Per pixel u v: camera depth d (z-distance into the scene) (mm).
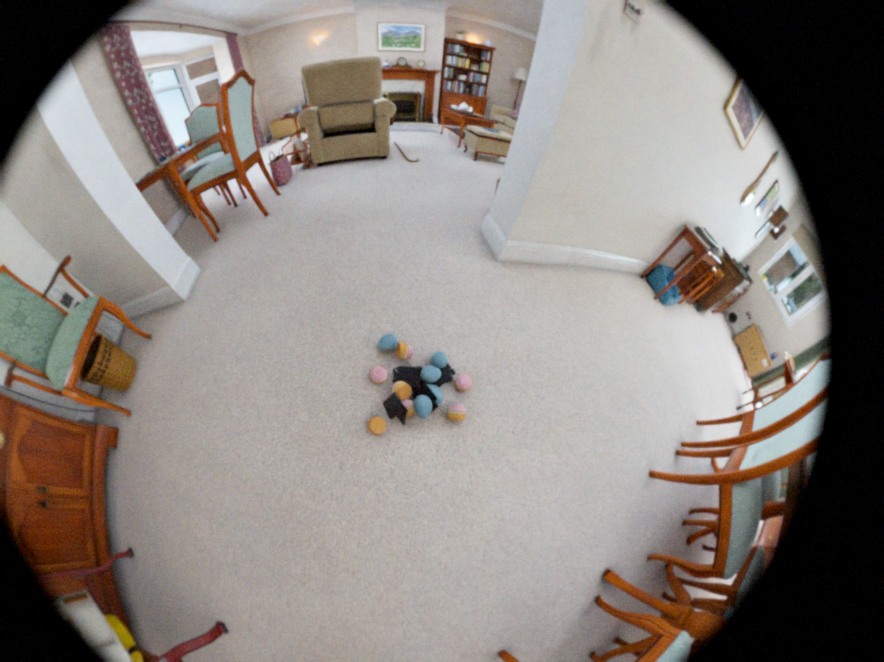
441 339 849
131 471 496
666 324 926
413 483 614
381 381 737
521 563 453
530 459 633
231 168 915
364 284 975
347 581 445
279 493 578
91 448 371
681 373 743
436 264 1039
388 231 1163
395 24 1252
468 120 1815
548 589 378
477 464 637
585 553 424
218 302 945
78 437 312
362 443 672
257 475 599
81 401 336
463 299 940
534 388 753
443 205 1323
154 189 1001
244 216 1354
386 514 566
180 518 462
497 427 692
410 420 709
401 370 770
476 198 1406
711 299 818
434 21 1188
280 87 2131
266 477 599
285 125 2680
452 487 605
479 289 970
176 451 593
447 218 1243
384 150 1687
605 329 885
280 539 500
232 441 646
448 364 796
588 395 729
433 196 1385
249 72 1565
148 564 290
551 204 744
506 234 946
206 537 450
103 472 389
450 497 590
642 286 1088
